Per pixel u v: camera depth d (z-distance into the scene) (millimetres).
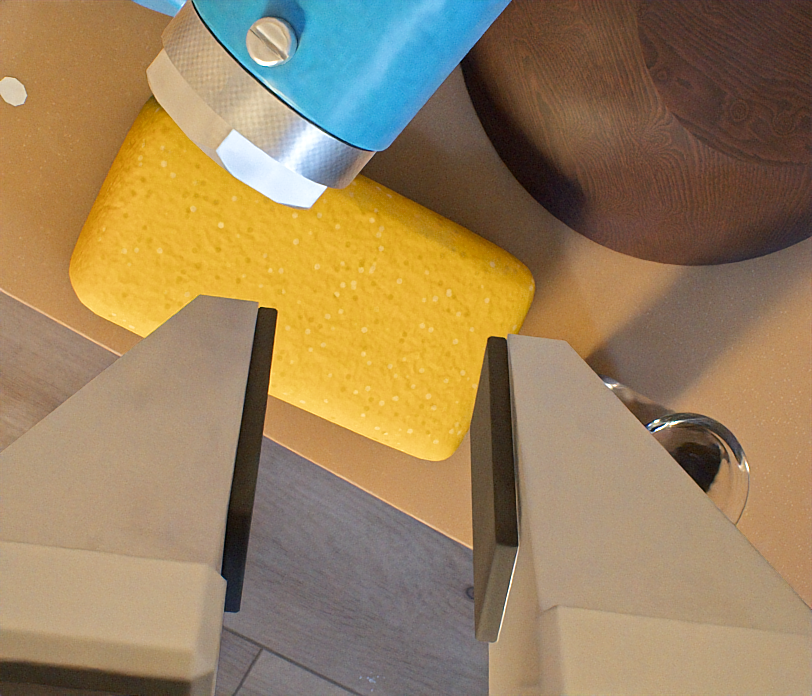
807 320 610
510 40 536
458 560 1439
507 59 539
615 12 516
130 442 152
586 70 526
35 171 528
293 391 521
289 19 268
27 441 150
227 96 273
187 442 153
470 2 271
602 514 152
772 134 534
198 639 126
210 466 150
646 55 517
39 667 124
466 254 525
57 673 124
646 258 584
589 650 130
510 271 531
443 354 528
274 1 268
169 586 129
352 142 279
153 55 529
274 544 1392
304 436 569
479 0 271
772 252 594
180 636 125
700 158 532
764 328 606
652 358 597
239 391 162
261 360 171
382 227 515
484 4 273
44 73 522
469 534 593
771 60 529
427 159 560
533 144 550
